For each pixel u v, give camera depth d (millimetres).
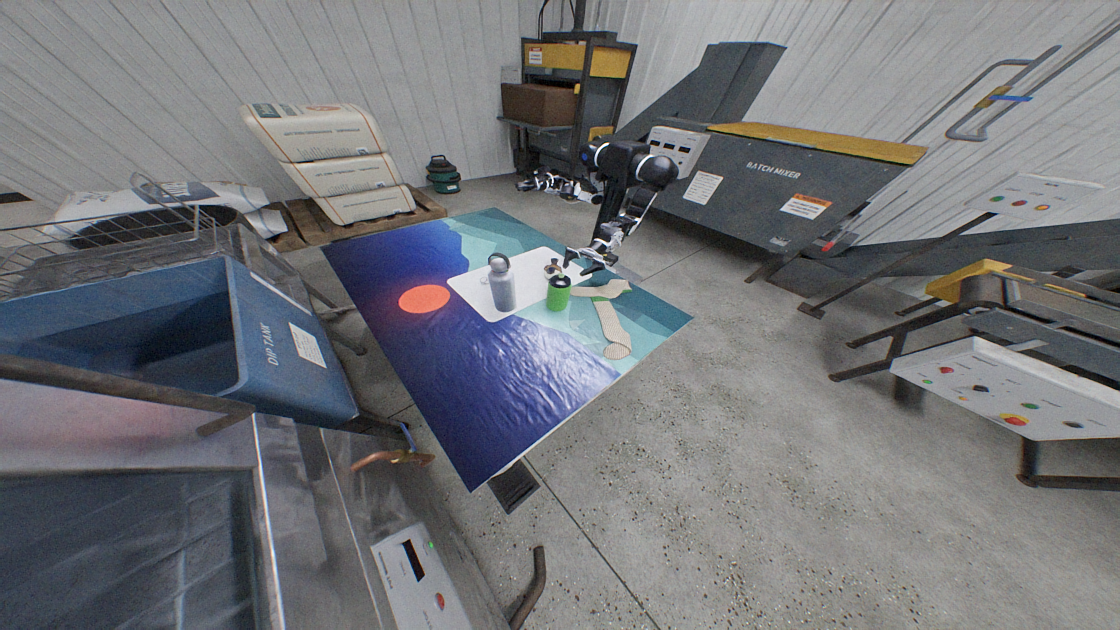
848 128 1908
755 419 1289
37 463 191
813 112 1985
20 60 1498
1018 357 927
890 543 963
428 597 492
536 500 998
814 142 1486
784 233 1771
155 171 2054
